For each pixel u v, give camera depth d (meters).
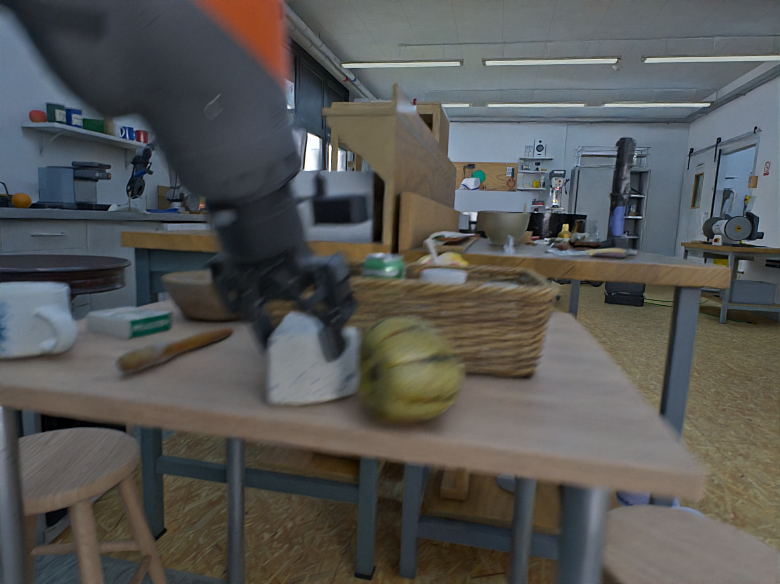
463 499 1.347
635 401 0.522
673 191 8.769
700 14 4.944
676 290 1.105
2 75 2.625
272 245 0.394
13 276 1.663
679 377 1.101
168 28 0.288
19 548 0.613
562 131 8.996
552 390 0.546
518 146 9.179
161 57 0.296
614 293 6.522
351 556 1.377
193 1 0.287
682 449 0.411
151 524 1.405
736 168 8.528
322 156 7.478
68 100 3.033
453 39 5.900
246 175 0.359
